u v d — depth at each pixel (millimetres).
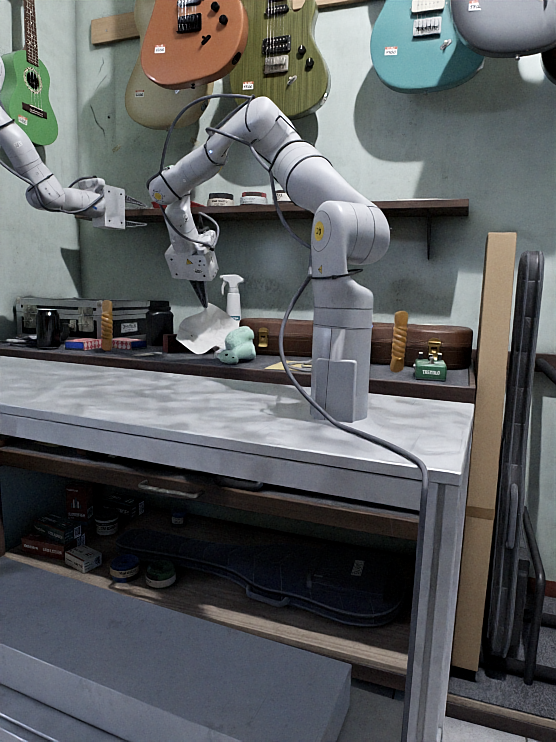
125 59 1853
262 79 1557
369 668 1252
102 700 951
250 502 1292
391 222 1616
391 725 994
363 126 1604
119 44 1853
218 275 1843
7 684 1057
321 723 876
